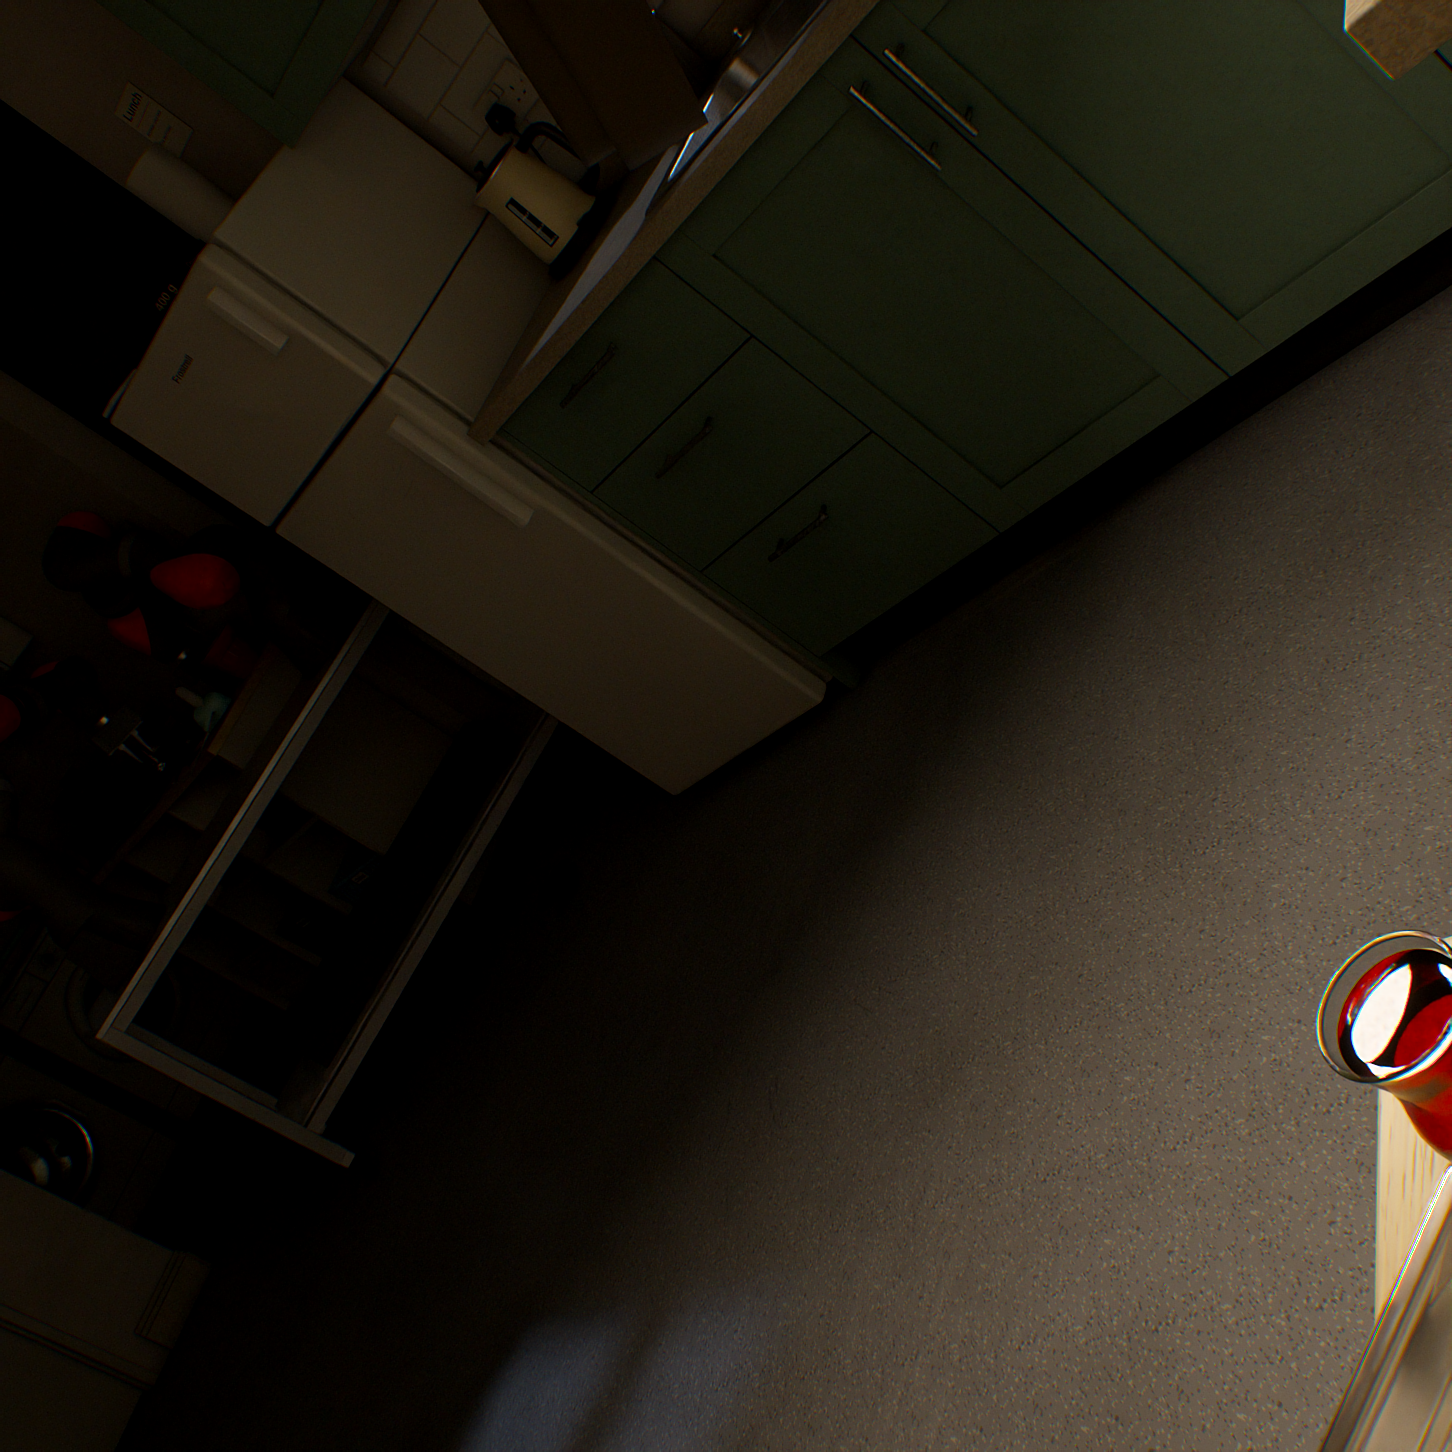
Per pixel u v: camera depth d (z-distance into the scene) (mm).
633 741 3417
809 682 3140
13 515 4486
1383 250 2158
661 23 2815
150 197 3139
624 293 2562
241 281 2716
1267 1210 1579
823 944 2664
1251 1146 1643
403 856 4133
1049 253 2299
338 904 4803
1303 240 2186
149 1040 4087
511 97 2999
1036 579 2771
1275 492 2298
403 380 2841
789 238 2408
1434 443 2053
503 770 4202
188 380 2925
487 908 4415
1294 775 1914
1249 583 2222
